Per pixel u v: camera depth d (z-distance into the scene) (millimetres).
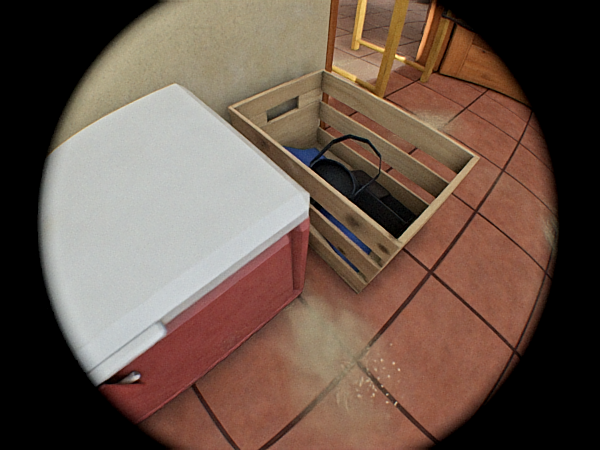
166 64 377
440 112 952
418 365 452
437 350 466
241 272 237
